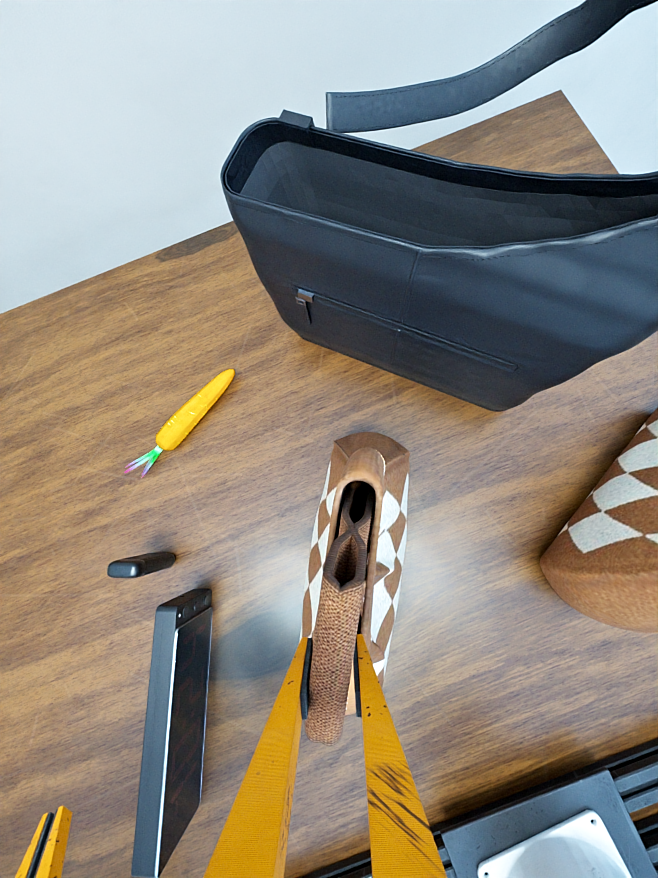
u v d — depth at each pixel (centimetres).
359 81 58.5
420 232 41.2
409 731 42.4
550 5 58.6
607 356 29.6
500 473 47.3
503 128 57.8
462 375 40.1
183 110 53.3
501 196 31.3
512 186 29.4
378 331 38.8
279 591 46.7
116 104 49.8
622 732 40.7
